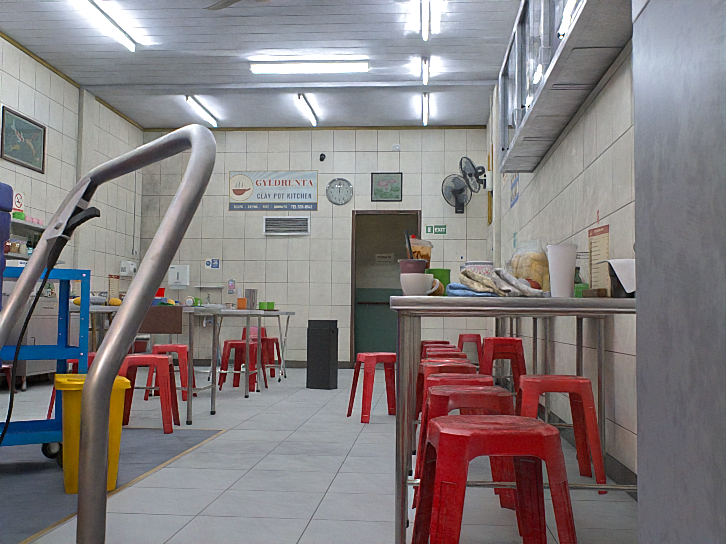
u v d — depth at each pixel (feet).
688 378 1.832
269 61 25.681
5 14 21.938
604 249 7.234
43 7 21.406
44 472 10.882
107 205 31.254
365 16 21.782
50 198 26.503
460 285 6.832
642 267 2.227
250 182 34.601
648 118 2.177
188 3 21.018
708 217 1.710
